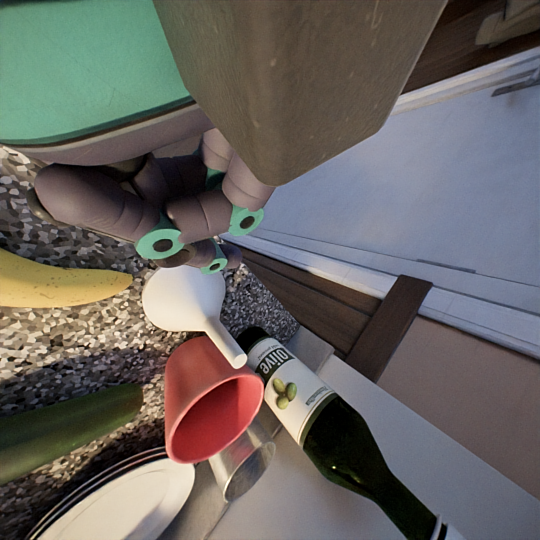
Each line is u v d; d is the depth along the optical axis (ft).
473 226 1.332
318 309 1.496
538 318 0.871
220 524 0.944
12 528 0.652
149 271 0.665
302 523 0.813
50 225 0.494
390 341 1.076
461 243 1.305
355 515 0.757
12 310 0.499
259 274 2.128
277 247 2.183
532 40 2.198
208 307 0.599
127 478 0.754
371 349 1.099
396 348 1.078
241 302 0.958
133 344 0.707
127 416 0.644
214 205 0.193
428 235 1.458
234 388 0.849
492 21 2.232
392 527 0.699
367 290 1.348
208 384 0.582
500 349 0.899
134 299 0.664
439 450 0.749
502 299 0.990
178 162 0.209
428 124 2.310
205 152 0.211
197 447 0.674
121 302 0.643
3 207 0.442
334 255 1.741
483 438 0.777
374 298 1.328
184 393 0.585
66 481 0.711
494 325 0.915
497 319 0.923
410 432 0.815
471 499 0.655
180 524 1.000
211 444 0.704
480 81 2.223
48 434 0.511
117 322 0.654
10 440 0.478
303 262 1.823
